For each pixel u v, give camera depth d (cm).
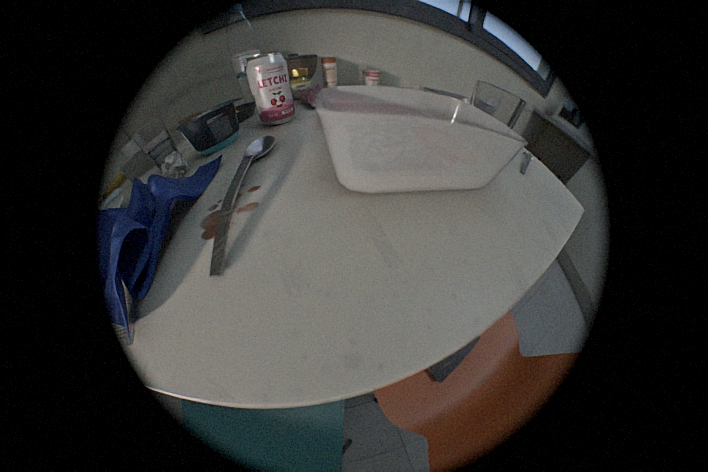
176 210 11.1
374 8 25.1
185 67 22.2
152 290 6.5
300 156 14.9
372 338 6.4
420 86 56.0
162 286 6.8
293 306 7.2
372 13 27.3
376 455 31.9
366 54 41.5
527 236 9.5
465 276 7.9
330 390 5.1
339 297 7.5
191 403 15.0
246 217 10.4
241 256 8.6
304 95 27.5
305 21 26.6
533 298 67.7
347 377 5.4
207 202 11.5
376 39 36.6
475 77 50.9
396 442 35.5
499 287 7.4
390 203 11.1
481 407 16.1
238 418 16.9
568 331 46.7
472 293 7.4
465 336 6.1
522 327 58.9
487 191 12.5
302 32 29.9
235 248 8.9
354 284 7.9
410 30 33.4
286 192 11.8
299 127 20.1
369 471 26.2
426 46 39.3
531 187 14.1
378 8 25.1
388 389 22.8
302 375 5.4
